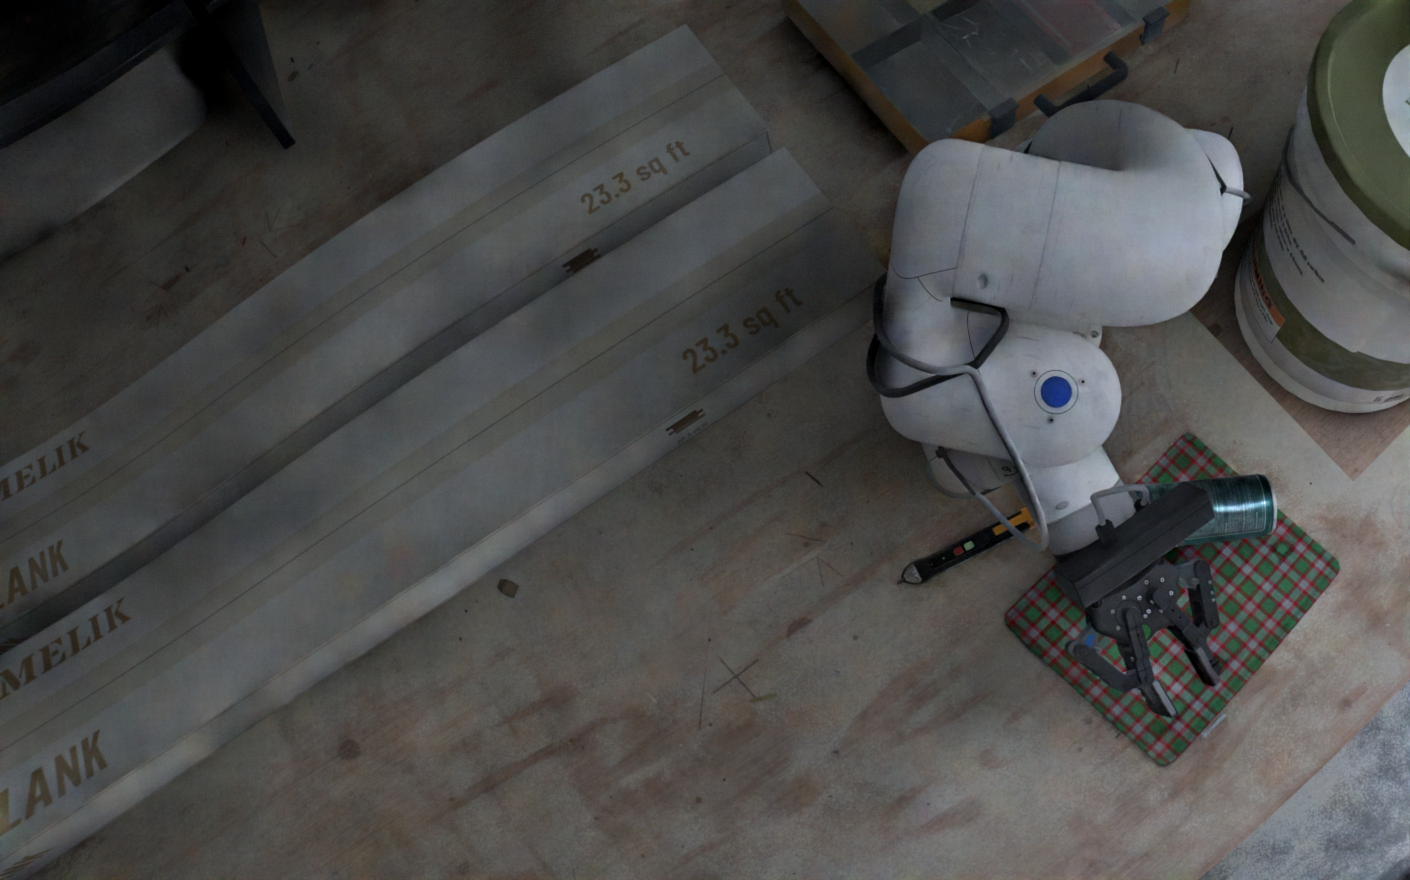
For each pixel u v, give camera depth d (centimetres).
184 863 69.3
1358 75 83.8
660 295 99.7
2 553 75.4
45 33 88.2
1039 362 59.6
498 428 90.6
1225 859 91.9
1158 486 95.1
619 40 126.4
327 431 91.6
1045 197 53.5
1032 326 62.2
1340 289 87.8
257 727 76.5
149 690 70.6
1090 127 61.5
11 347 94.3
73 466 80.8
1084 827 82.1
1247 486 94.4
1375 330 88.7
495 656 85.5
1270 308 100.8
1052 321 96.6
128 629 73.2
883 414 103.0
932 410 58.9
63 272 100.6
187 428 85.2
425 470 87.4
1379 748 98.8
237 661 73.5
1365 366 94.8
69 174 99.4
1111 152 59.8
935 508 98.2
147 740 68.4
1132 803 83.6
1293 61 131.7
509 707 82.9
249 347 91.4
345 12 127.0
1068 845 81.1
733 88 113.8
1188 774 85.3
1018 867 79.7
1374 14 87.8
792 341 99.4
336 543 81.9
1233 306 112.2
